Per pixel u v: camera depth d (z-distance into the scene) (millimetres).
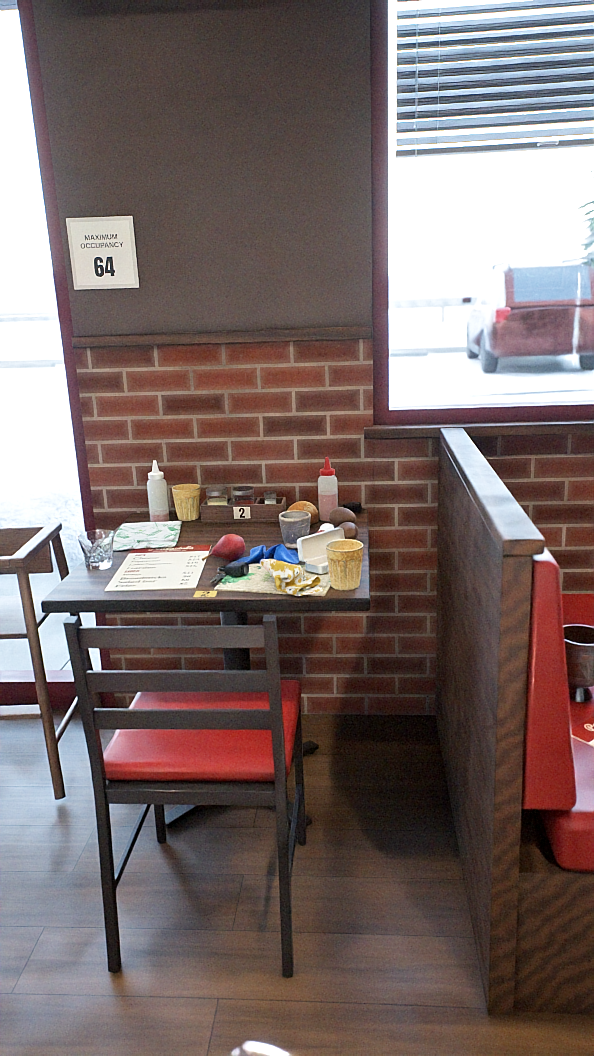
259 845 2108
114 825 2212
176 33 2187
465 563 1820
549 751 1426
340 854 2063
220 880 1989
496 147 2213
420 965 1723
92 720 1580
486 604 1512
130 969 1742
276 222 2306
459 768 2011
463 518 1845
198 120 2244
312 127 2228
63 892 1974
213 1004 1649
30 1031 1610
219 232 2325
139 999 1669
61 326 2458
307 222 2300
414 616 2614
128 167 2293
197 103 2232
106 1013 1641
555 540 2504
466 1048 1538
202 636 1488
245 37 2178
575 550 2509
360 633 2645
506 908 1528
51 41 2216
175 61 2207
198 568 1986
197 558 2062
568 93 2172
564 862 1495
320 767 2440
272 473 2509
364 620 2631
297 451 2482
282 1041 1564
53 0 2187
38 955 1791
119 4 2178
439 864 2016
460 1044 1546
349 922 1844
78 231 2350
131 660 2737
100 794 1645
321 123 2224
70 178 2314
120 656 2736
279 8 2152
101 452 2530
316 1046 1551
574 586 2544
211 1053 1546
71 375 2500
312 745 2509
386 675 2683
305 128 2230
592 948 1551
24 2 2212
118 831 2187
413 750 2512
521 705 1403
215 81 2213
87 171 2305
